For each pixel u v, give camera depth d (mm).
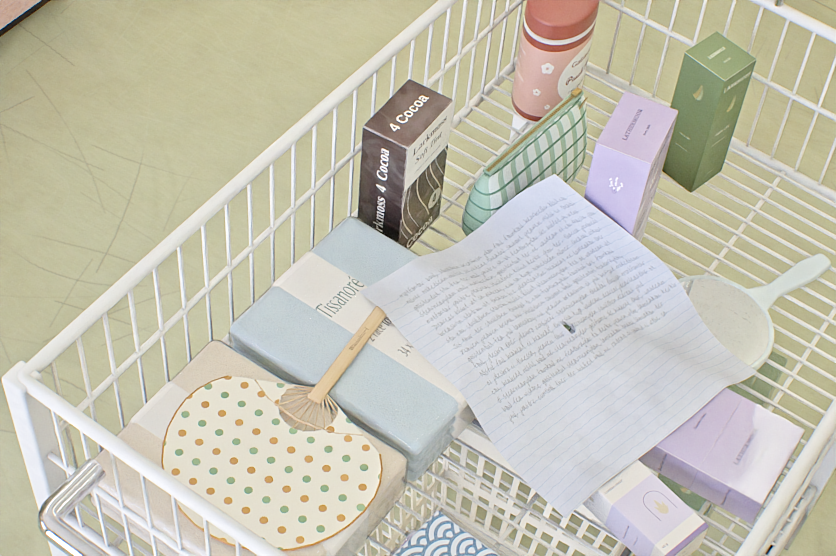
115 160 2209
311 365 1182
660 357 1239
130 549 1095
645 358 1238
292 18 2445
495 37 2450
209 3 2457
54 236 2105
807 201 2259
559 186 1246
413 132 1228
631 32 2486
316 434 1135
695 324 1290
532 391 1204
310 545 1073
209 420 1136
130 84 2318
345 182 2212
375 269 1251
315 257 1254
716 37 1335
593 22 1396
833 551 1855
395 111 1242
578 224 1274
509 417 1188
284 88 2334
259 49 2390
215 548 1069
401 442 1146
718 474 1169
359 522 1099
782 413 1993
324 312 1217
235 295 2059
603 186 1228
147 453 1117
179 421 1134
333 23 2444
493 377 1192
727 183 2270
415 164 1249
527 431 1187
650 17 2516
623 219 1246
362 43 2416
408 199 1276
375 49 2409
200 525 1077
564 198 1257
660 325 1282
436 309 1226
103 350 1981
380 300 1223
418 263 1256
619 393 1213
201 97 2309
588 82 2395
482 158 2265
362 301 1227
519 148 1298
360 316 1217
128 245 2104
